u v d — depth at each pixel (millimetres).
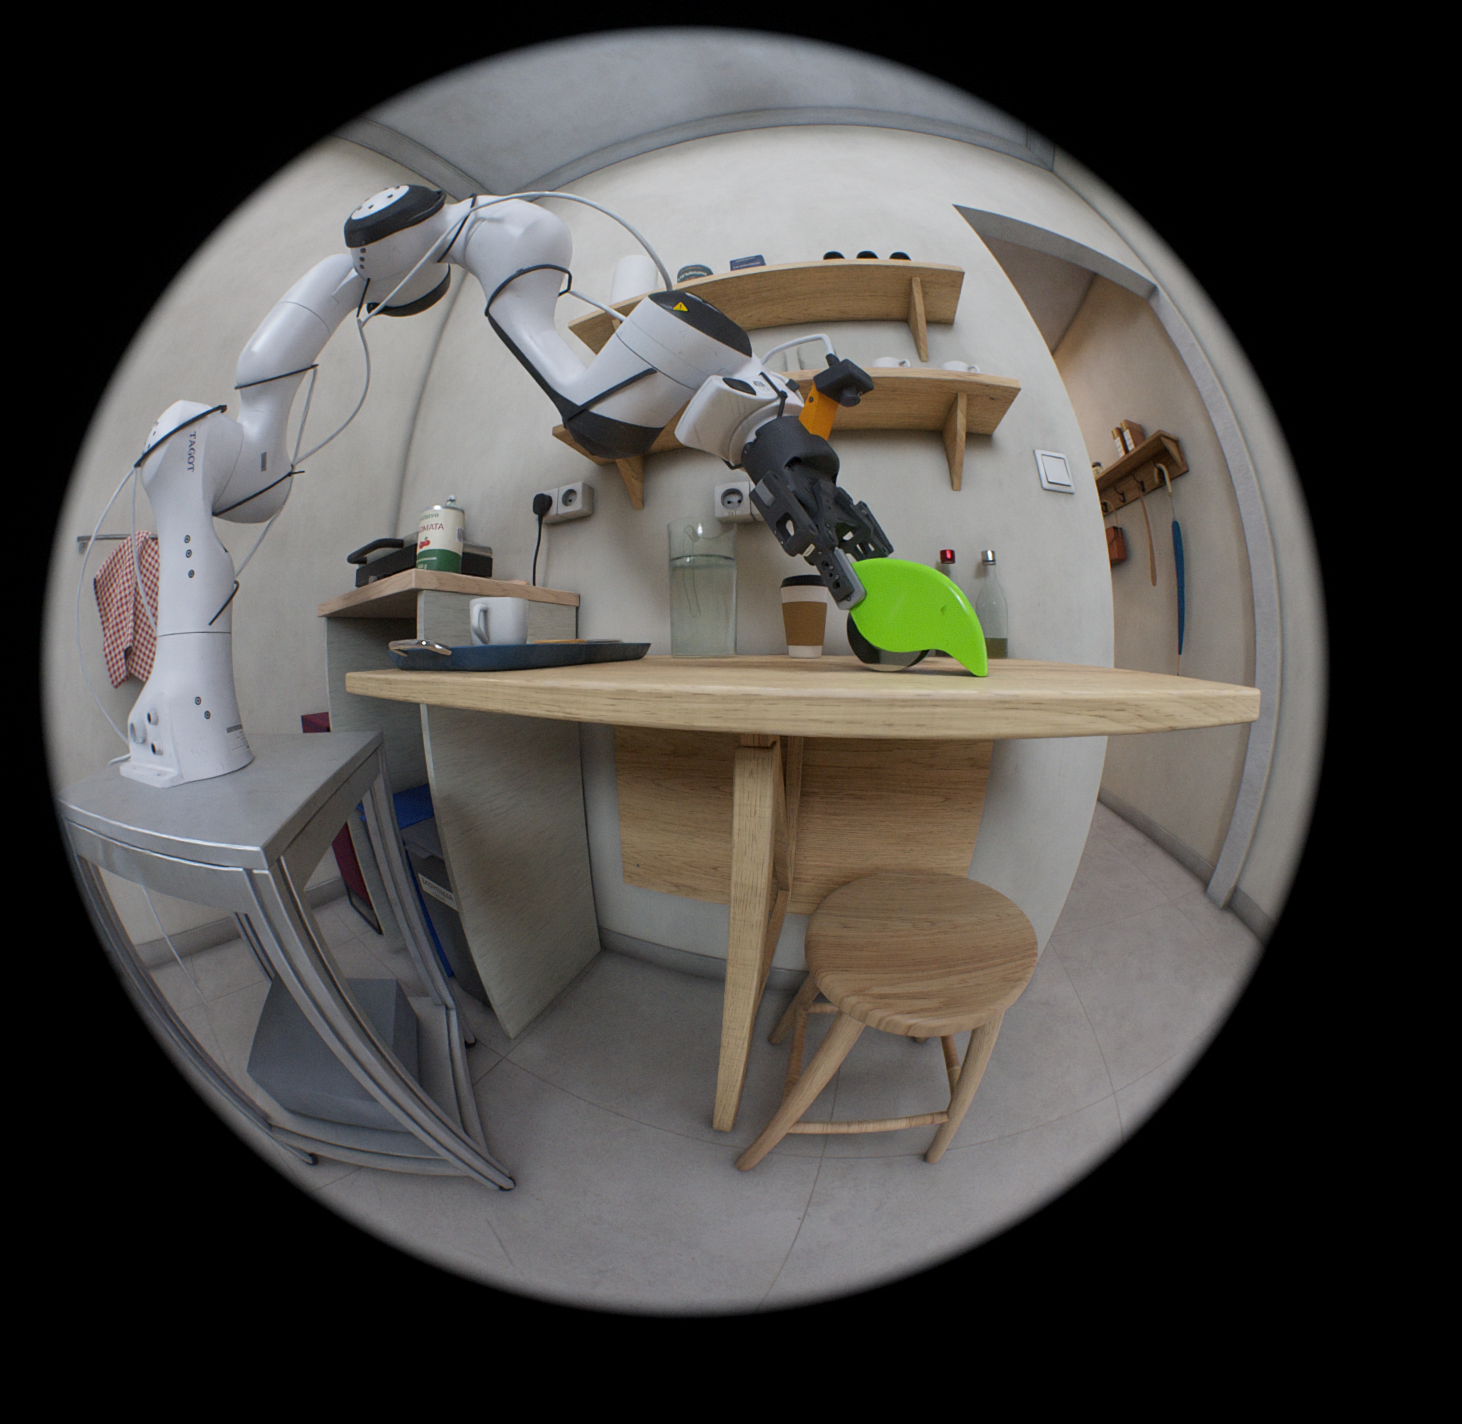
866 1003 254
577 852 802
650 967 802
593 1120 356
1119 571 1088
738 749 303
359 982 356
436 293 274
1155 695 99
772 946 499
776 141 471
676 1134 337
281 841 152
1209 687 84
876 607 243
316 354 216
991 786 552
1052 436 445
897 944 329
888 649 239
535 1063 470
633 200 701
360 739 403
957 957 281
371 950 655
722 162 568
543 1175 213
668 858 759
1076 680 162
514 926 597
